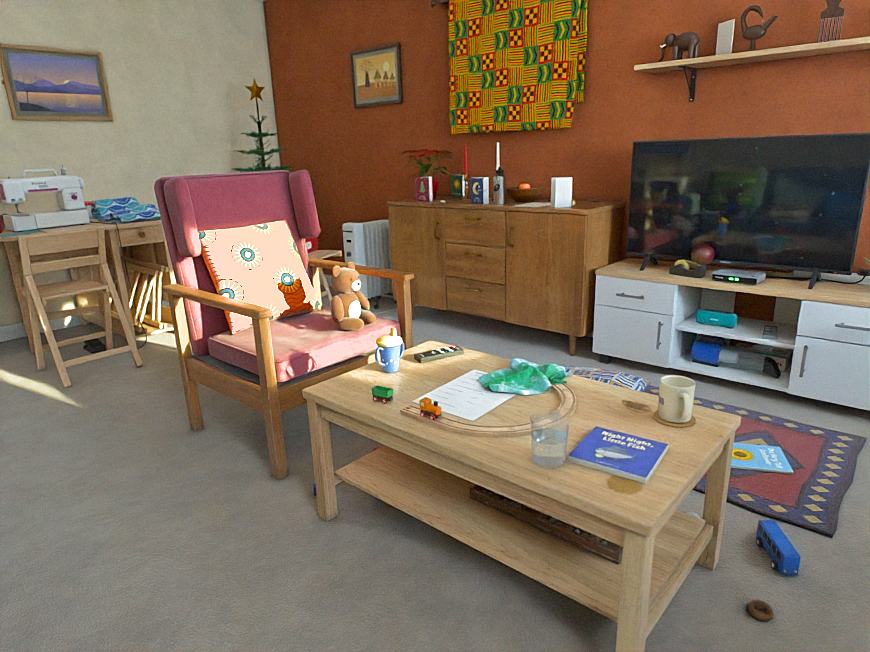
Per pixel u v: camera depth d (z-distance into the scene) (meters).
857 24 2.370
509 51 3.334
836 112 2.483
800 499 1.848
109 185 4.165
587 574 1.358
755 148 2.513
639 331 2.864
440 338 3.573
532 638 1.372
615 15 2.985
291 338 2.251
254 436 2.408
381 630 1.410
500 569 1.600
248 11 4.719
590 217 2.910
